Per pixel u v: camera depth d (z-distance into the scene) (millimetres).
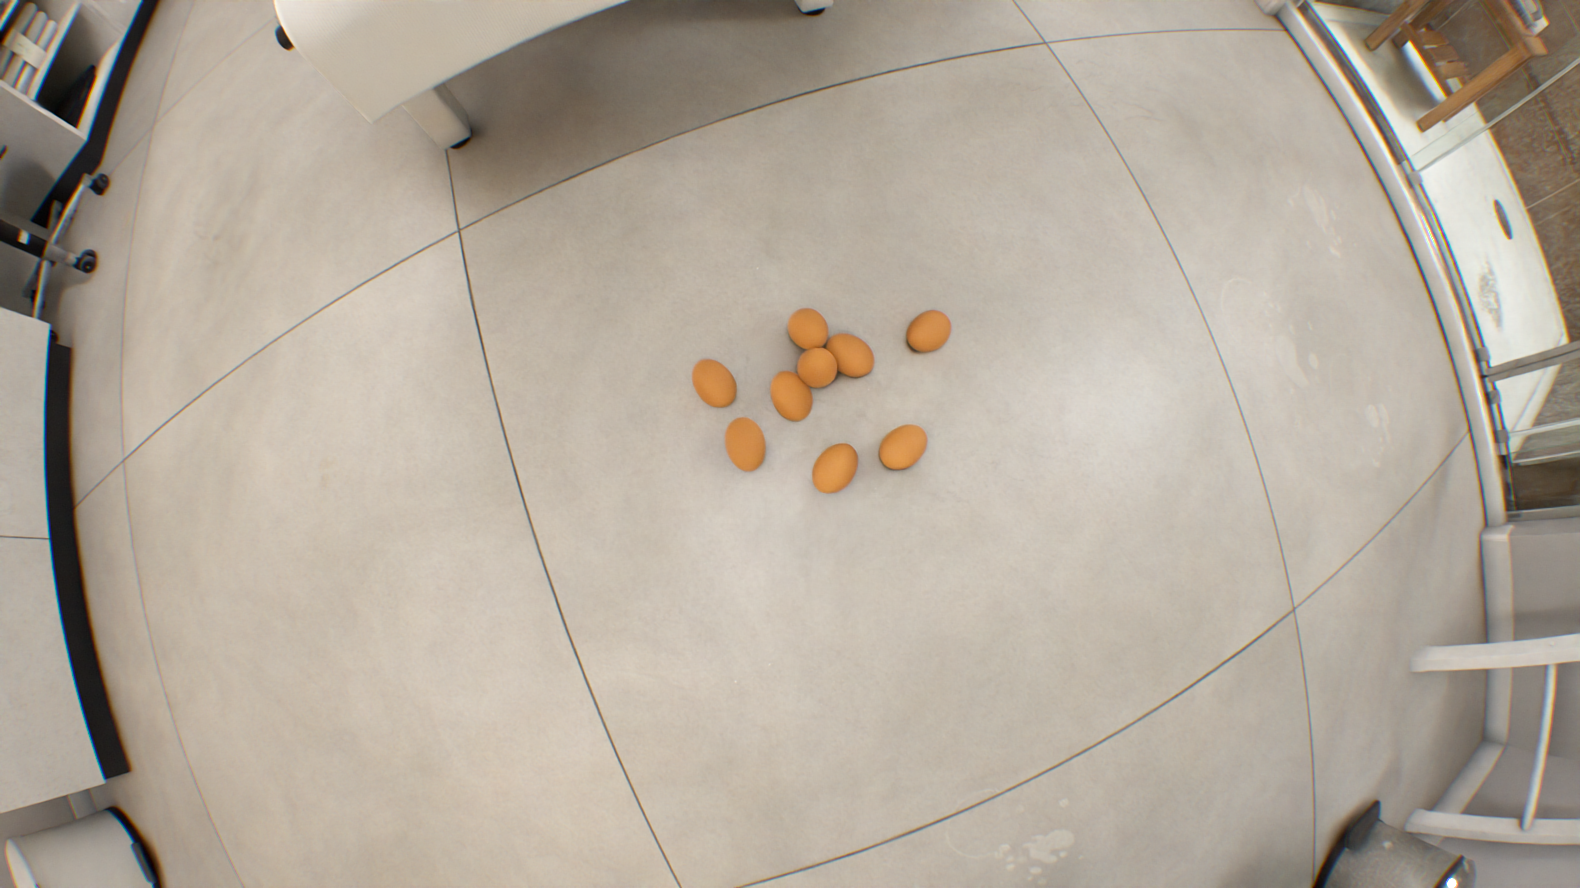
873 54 705
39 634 466
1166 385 634
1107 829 564
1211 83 693
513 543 636
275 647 627
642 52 718
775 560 625
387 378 668
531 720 609
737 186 683
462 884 579
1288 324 638
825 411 644
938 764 588
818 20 716
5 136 439
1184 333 641
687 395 651
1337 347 631
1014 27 709
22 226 666
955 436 635
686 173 688
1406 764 526
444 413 659
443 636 624
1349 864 464
